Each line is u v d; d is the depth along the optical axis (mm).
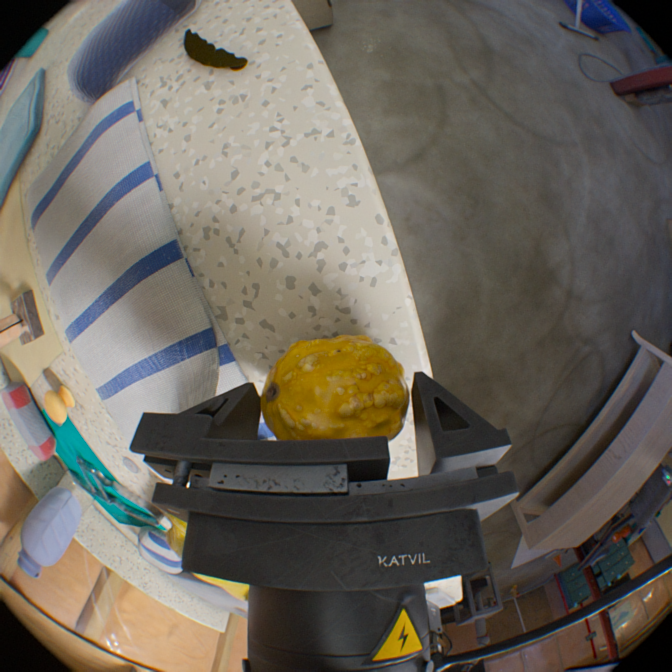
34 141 102
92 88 79
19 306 149
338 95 117
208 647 318
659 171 613
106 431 217
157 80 104
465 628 2543
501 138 764
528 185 820
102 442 225
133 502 268
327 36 639
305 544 57
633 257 850
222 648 351
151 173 127
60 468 271
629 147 628
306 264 151
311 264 151
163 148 125
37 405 226
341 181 134
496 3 437
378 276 152
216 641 360
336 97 116
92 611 155
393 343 166
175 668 189
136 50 77
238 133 124
